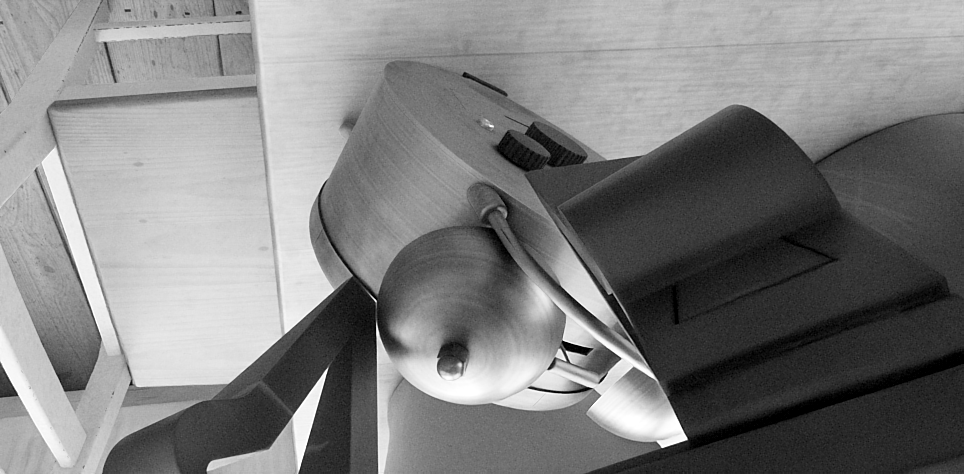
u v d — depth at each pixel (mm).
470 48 216
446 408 286
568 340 147
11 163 453
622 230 55
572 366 138
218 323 687
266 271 645
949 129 248
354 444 119
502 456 242
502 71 223
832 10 224
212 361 729
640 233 54
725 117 54
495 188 131
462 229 128
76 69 617
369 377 133
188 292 650
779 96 247
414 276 125
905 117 263
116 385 696
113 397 685
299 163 238
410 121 144
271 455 1135
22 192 1027
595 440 243
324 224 176
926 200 226
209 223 594
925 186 230
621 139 251
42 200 1042
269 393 105
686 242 53
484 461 244
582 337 147
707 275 52
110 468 93
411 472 269
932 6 229
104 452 1137
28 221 1066
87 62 672
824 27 228
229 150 543
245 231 606
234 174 561
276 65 210
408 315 125
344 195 167
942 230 215
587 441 242
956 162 230
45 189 1038
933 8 229
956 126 249
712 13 219
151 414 1208
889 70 245
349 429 120
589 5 211
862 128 264
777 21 224
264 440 100
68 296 1193
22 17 844
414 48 213
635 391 145
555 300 109
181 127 522
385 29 207
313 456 123
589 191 60
